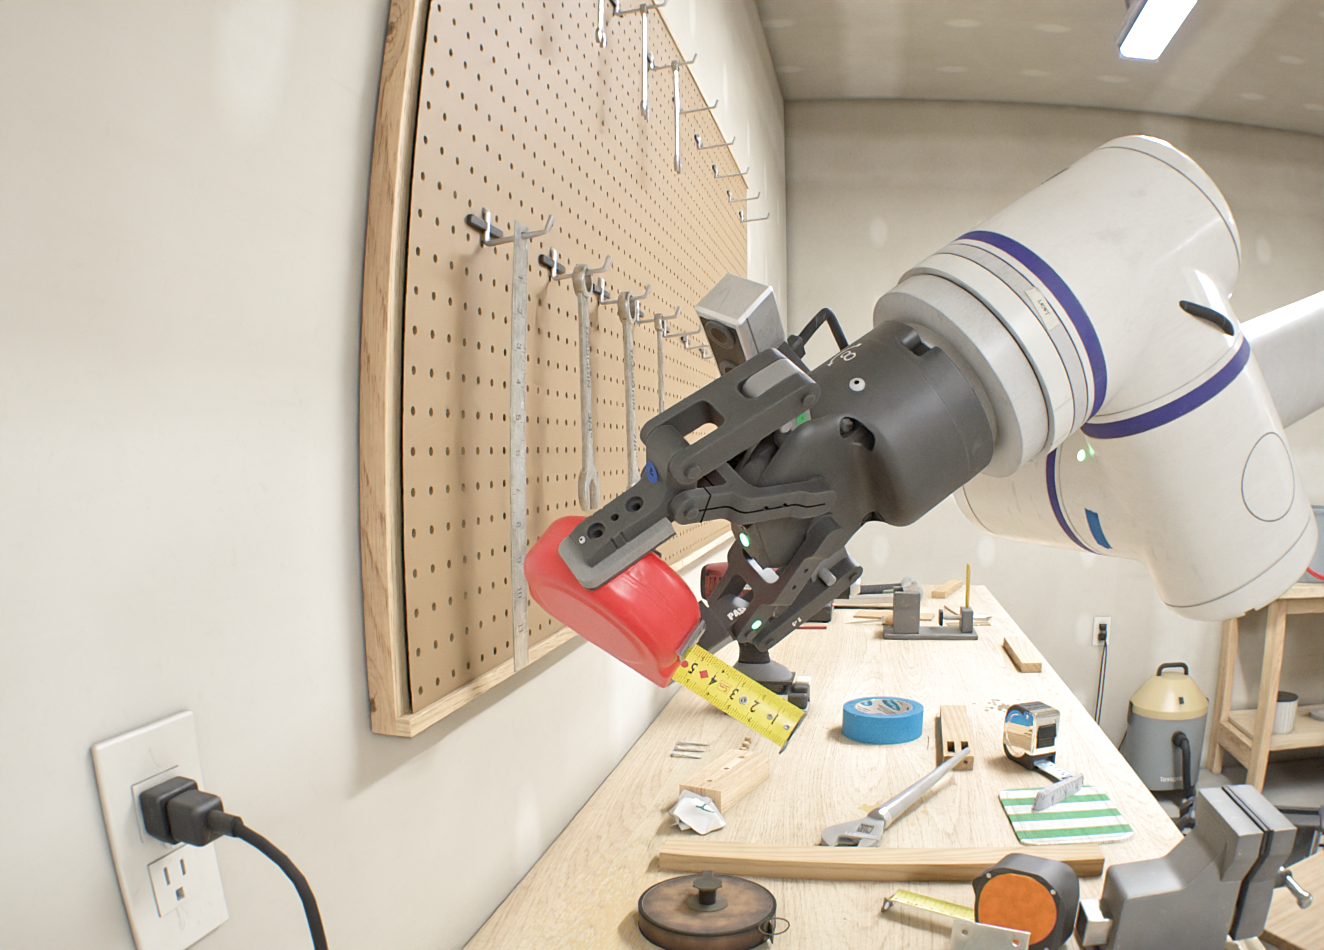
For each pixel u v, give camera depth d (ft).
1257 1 6.821
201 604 1.279
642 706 4.173
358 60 1.643
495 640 2.264
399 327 1.793
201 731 1.255
